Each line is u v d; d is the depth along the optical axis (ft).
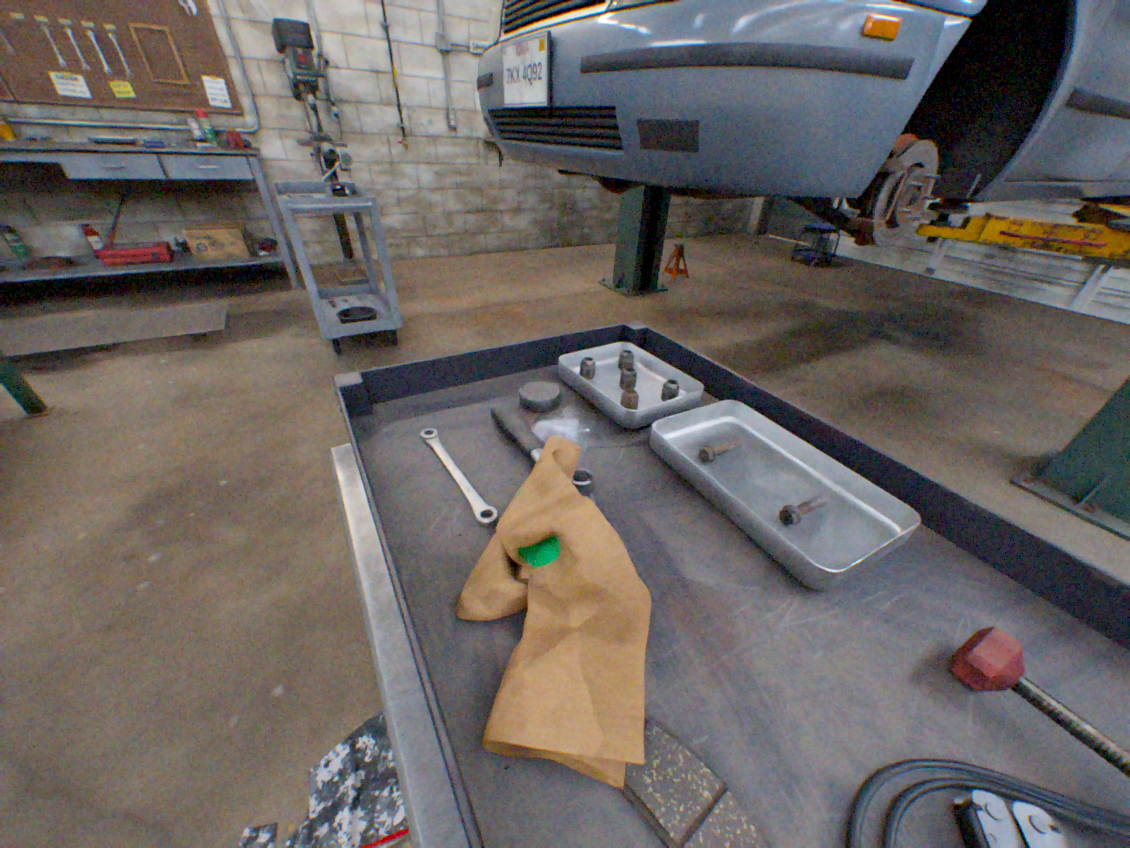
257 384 7.029
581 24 3.459
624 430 1.627
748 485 1.368
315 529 4.598
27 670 3.323
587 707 0.743
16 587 3.888
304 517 4.730
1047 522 5.215
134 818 2.658
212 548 4.336
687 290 12.584
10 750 2.908
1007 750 0.810
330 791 2.803
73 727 3.032
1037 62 3.957
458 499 1.289
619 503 1.307
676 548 1.174
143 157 8.465
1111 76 4.380
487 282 12.310
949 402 7.632
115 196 10.048
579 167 4.348
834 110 2.935
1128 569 4.667
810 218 18.808
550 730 0.729
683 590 1.065
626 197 11.133
